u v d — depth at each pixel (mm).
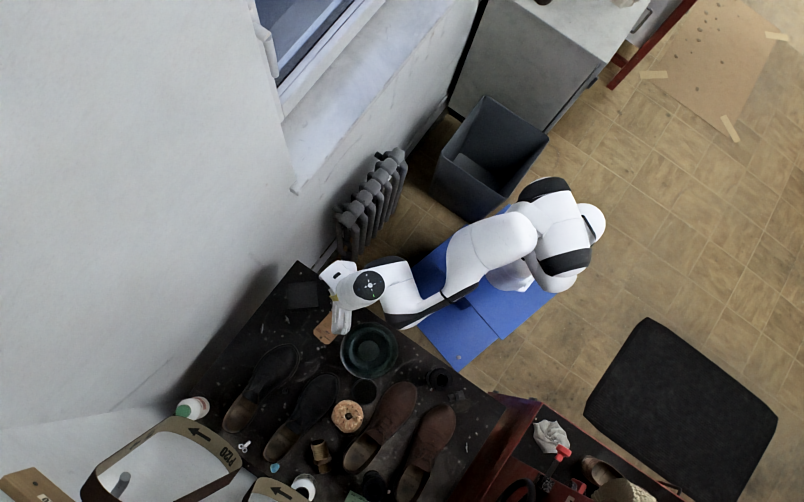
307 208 1570
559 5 1728
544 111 2114
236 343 1489
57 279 688
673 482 2366
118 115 592
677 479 2369
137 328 1038
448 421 1467
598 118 2671
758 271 2600
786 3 2949
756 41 2863
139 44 547
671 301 2527
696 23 2839
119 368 1087
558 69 1868
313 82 1298
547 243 1073
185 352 1435
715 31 2843
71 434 956
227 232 1128
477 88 2252
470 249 1082
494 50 1985
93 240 709
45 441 856
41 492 671
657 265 2555
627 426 2394
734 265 2593
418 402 1503
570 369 2424
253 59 773
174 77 639
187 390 1738
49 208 585
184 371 1553
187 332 1336
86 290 775
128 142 641
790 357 2533
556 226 1063
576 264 1058
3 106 435
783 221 2667
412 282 1247
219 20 643
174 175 789
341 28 1277
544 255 1086
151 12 530
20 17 393
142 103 617
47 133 509
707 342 2506
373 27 1396
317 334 1512
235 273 1365
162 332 1177
